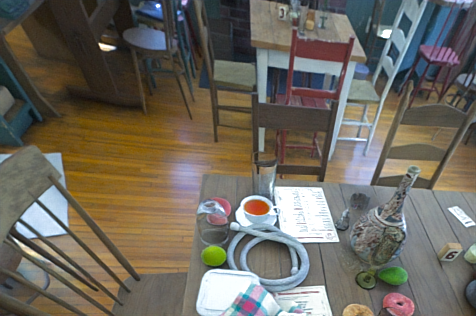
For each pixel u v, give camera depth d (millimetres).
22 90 2097
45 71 2610
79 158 2084
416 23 1911
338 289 809
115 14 2912
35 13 2501
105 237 900
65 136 2190
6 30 1953
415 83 3563
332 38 1953
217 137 2413
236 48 3443
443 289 864
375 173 1336
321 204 1001
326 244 899
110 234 1752
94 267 1610
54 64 2695
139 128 2392
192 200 2015
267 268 815
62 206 1811
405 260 909
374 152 2715
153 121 2478
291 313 680
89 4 3104
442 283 877
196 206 1987
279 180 1046
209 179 996
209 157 2316
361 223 789
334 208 1002
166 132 2419
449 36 3581
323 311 760
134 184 2022
